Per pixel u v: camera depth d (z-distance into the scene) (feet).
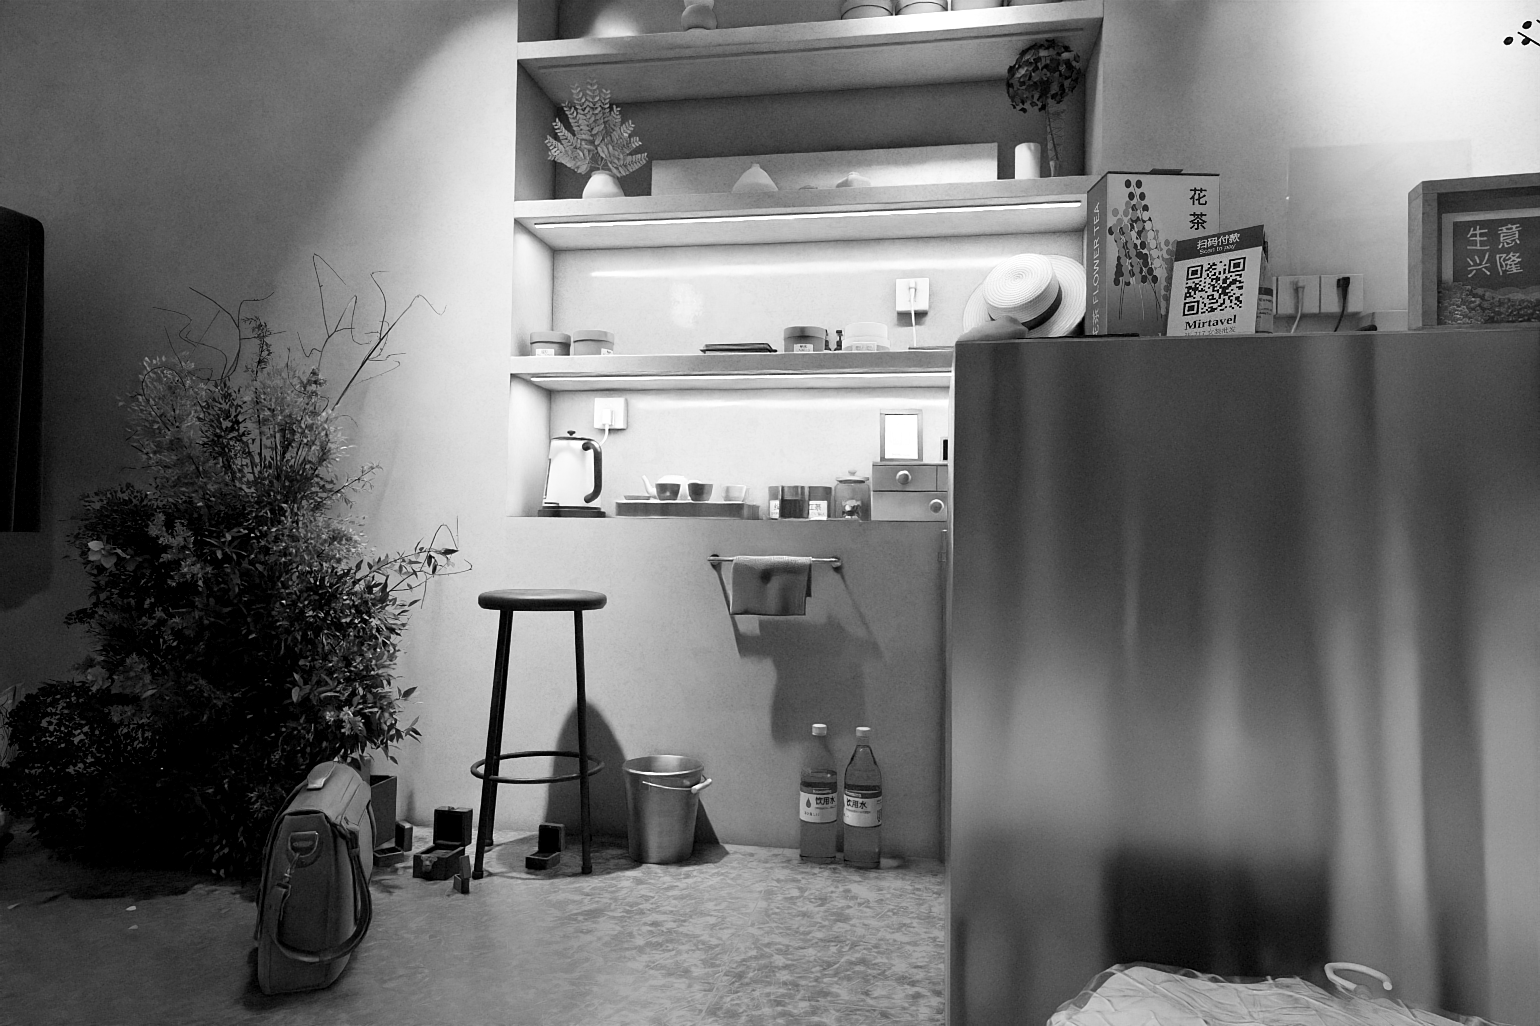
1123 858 3.789
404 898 6.658
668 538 8.134
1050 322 8.034
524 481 8.746
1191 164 7.577
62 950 5.822
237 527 7.007
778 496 8.603
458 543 8.439
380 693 7.103
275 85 8.913
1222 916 3.724
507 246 8.482
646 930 6.149
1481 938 3.582
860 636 7.837
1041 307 7.948
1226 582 3.770
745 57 8.367
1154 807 3.779
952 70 8.586
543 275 9.133
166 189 9.051
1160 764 3.781
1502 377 3.648
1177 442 3.821
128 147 9.132
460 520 8.445
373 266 8.682
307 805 5.403
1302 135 7.456
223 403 8.866
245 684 7.385
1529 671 3.593
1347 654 3.691
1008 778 3.871
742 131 9.104
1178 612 3.794
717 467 9.006
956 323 8.703
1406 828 3.635
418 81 8.685
